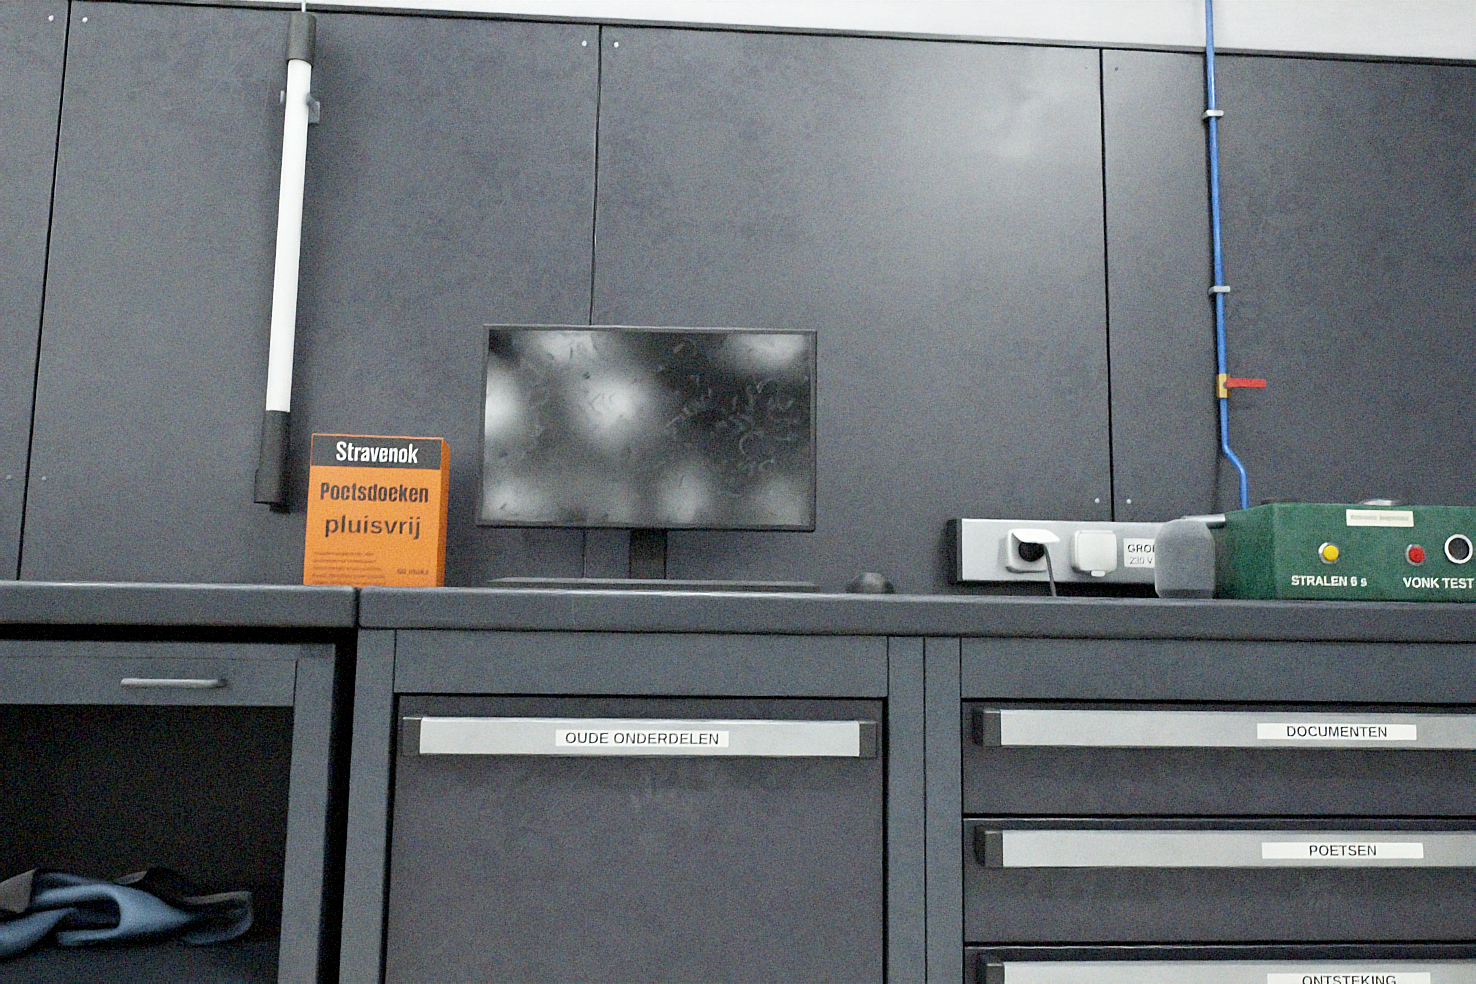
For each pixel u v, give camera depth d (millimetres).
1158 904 1368
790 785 1356
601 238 2085
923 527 2061
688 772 1349
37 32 2060
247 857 1844
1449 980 1340
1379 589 1629
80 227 2023
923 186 2139
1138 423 2112
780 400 1808
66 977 1347
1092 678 1385
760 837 1346
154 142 2050
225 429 1998
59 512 1962
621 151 2107
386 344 2035
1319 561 1628
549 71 2116
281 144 2065
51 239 2017
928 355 2100
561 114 2108
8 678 1314
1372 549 1636
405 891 1312
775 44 2153
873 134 2145
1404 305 2176
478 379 2038
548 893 1322
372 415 2018
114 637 1540
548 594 1340
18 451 1969
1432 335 2172
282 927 1302
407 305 2046
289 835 1315
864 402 2081
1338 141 2207
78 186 2031
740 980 1325
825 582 2037
